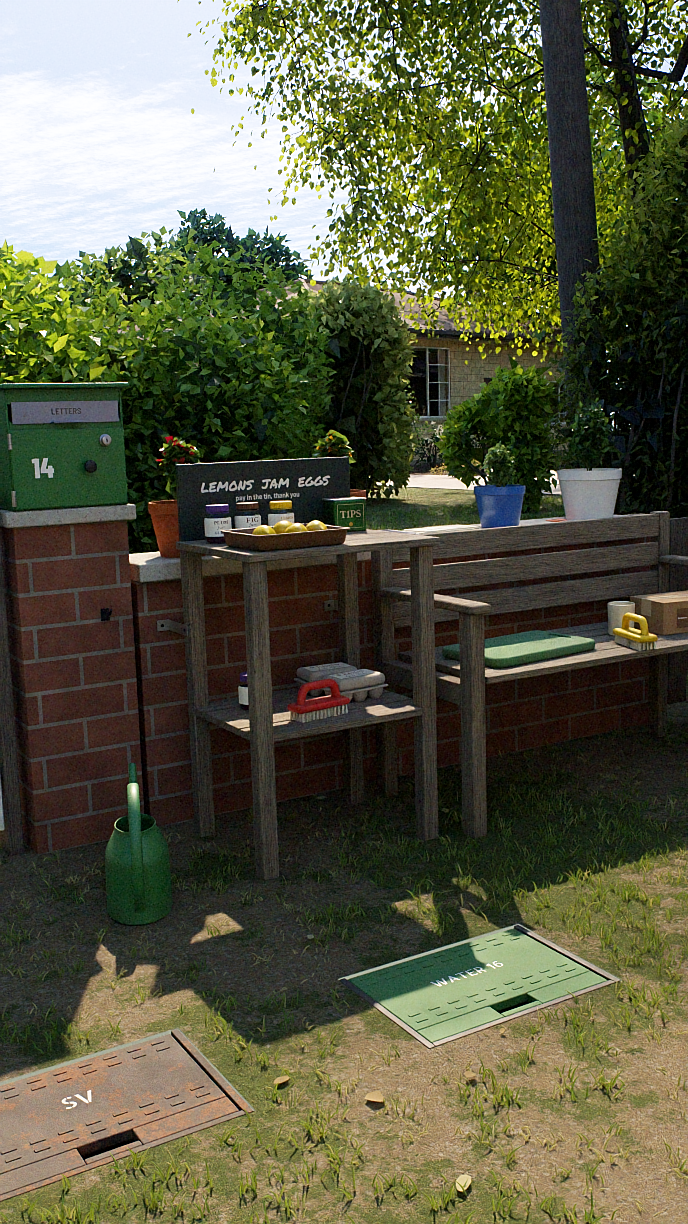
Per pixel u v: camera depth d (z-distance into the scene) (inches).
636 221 292.10
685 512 298.14
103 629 122.04
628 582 152.70
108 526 121.01
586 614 157.26
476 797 121.81
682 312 282.13
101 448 118.85
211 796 125.24
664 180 287.58
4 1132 73.57
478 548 139.57
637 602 143.99
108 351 257.00
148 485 265.73
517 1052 80.20
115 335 268.10
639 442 310.72
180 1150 70.82
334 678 122.69
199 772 124.18
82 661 121.28
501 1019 85.40
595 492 156.93
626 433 283.64
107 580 121.64
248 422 279.64
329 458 129.08
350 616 131.52
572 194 307.36
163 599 125.91
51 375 200.38
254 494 124.91
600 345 296.99
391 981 91.88
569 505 159.30
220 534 117.53
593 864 113.63
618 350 297.29
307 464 127.76
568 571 147.21
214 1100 76.46
